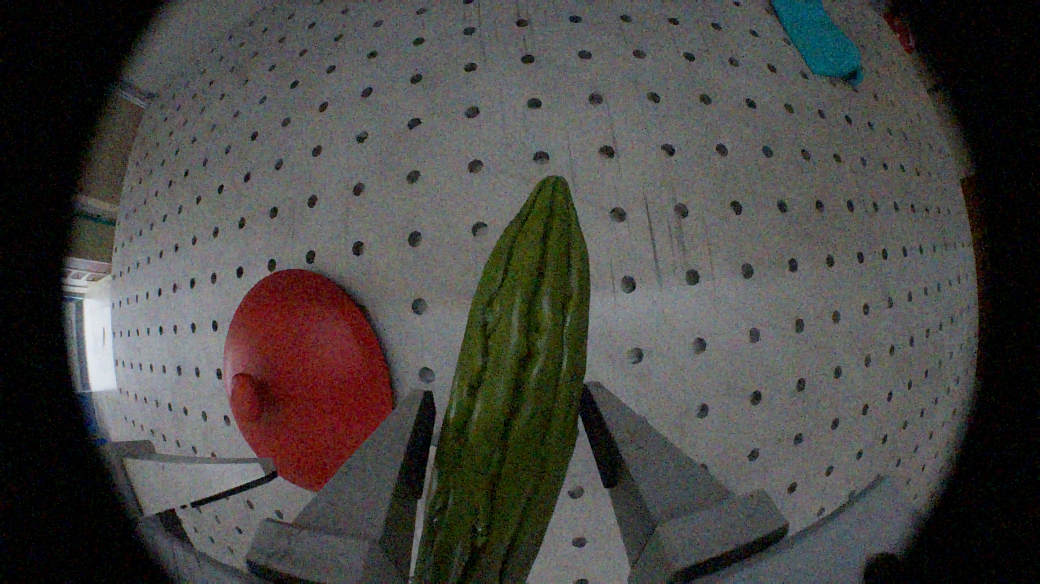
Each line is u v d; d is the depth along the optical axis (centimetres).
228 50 29.5
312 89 26.9
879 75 23.4
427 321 24.3
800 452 21.5
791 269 23.7
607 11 25.6
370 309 24.7
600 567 21.9
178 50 26.5
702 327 23.1
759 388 22.4
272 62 28.0
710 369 22.8
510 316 7.9
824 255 22.7
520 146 24.9
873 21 23.9
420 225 24.9
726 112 24.2
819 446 21.4
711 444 22.3
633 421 7.6
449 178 25.0
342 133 26.1
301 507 23.8
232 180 26.8
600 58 25.2
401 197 25.2
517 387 7.7
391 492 5.4
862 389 21.4
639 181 24.1
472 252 24.5
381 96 26.1
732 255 23.3
